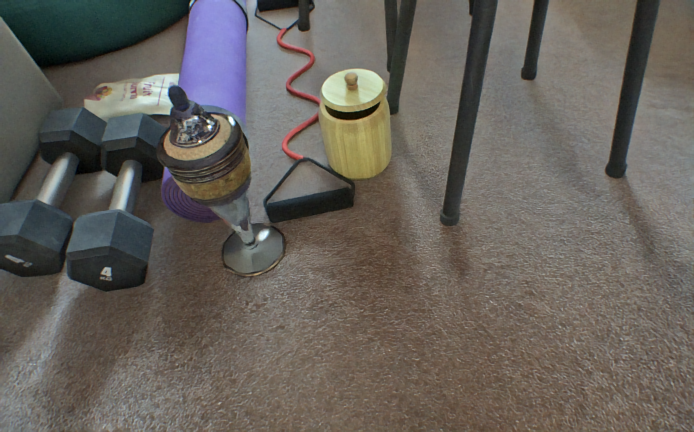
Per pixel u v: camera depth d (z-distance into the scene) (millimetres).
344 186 686
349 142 625
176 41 992
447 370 504
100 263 552
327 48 921
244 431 483
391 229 629
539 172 669
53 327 581
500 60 847
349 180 679
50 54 910
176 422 495
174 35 1009
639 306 529
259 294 585
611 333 513
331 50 915
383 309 557
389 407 486
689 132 691
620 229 596
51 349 562
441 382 497
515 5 960
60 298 607
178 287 602
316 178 701
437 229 622
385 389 498
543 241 596
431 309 551
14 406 521
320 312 562
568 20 909
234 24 839
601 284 551
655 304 529
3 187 703
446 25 936
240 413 495
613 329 515
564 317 530
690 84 758
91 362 547
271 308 571
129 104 808
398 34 652
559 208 626
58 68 967
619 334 511
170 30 1024
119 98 824
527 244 595
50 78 945
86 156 714
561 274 564
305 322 555
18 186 752
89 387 527
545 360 501
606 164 667
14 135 733
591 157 678
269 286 591
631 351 498
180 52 963
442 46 891
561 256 579
